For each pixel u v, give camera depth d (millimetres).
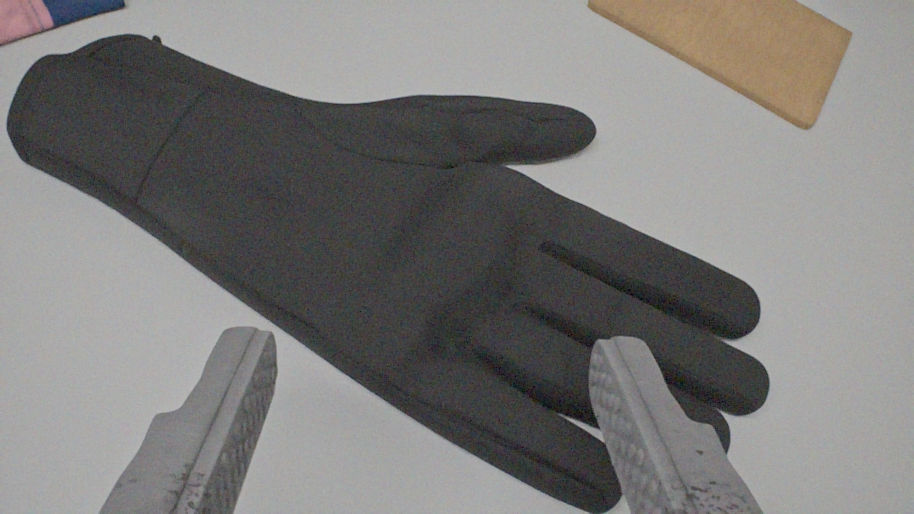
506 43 299
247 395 133
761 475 215
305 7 293
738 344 238
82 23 272
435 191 227
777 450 220
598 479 194
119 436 194
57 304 211
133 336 209
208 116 227
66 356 203
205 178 216
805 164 288
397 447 204
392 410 210
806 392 232
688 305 229
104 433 193
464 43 295
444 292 207
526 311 220
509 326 211
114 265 220
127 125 223
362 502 195
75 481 185
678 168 276
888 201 285
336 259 207
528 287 221
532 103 266
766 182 279
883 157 298
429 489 199
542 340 210
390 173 225
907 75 333
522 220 230
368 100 271
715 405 220
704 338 220
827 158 292
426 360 203
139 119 224
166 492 102
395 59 284
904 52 342
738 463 216
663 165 276
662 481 113
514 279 222
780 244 264
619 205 262
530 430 196
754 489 212
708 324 231
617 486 194
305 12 292
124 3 277
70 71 231
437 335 208
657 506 114
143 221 216
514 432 195
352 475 198
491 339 208
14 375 197
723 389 215
